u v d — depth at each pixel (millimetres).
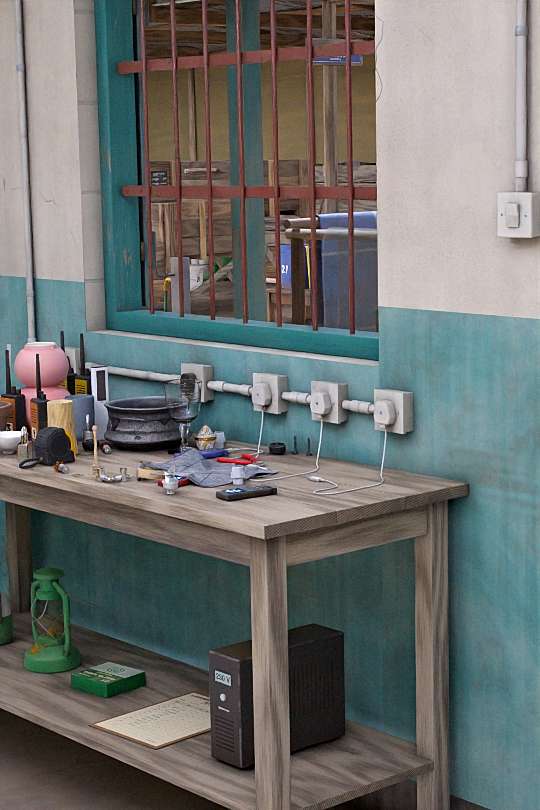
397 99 3506
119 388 4380
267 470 3632
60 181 4477
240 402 4010
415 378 3559
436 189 3451
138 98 4455
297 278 7968
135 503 3426
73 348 4477
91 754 4243
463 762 3581
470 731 3555
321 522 3216
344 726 3665
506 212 3262
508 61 3269
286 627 3226
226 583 4132
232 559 3270
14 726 4462
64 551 4668
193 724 3779
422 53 3438
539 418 3313
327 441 3792
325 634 3619
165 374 4199
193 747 3644
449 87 3393
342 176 17634
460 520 3507
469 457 3467
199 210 15270
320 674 3602
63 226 4490
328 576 3842
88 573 4590
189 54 19266
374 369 3650
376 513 3309
